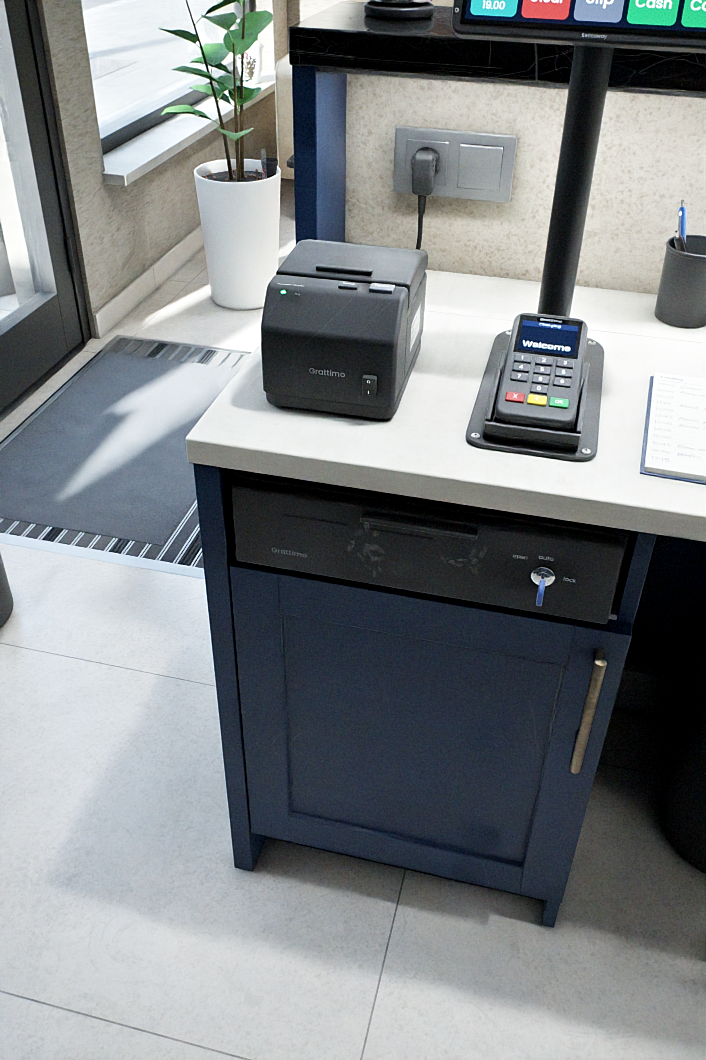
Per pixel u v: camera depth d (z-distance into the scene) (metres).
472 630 1.006
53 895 1.356
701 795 1.331
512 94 1.164
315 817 1.280
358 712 1.137
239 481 0.980
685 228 1.159
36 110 2.412
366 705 1.126
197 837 1.439
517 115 1.176
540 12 0.833
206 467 0.966
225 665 1.136
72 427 2.425
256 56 3.719
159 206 3.152
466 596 0.981
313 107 1.093
